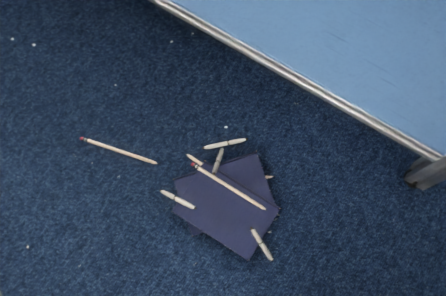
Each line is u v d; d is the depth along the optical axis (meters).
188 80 1.229
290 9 1.014
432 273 1.109
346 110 1.007
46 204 1.153
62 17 1.275
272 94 1.219
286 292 1.100
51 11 1.279
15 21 1.272
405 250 1.122
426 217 1.141
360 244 1.126
